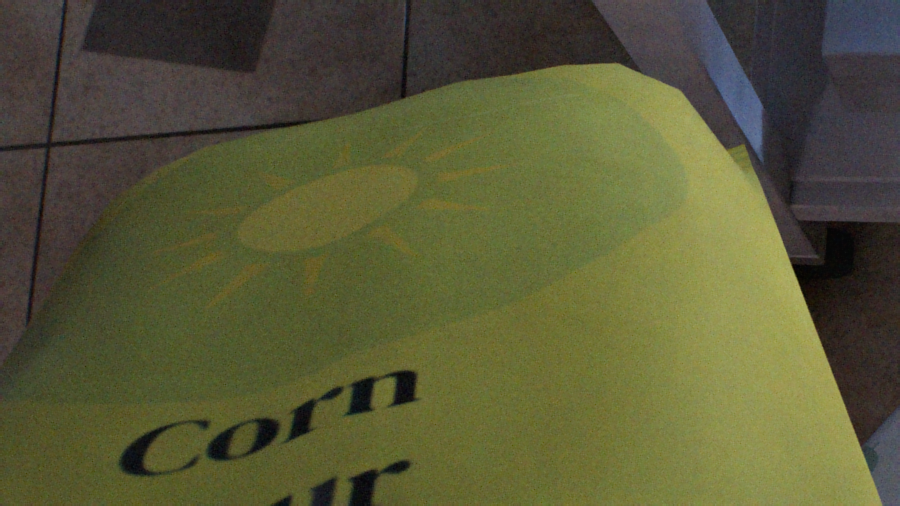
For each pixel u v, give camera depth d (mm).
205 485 112
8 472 120
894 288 1240
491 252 137
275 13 1429
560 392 112
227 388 125
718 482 102
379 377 119
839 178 1042
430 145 161
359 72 1394
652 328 121
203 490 111
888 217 1060
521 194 147
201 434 119
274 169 167
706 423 108
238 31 1432
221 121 1411
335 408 116
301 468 110
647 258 133
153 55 1445
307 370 124
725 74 874
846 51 955
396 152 162
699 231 143
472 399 113
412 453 107
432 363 119
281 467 111
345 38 1406
